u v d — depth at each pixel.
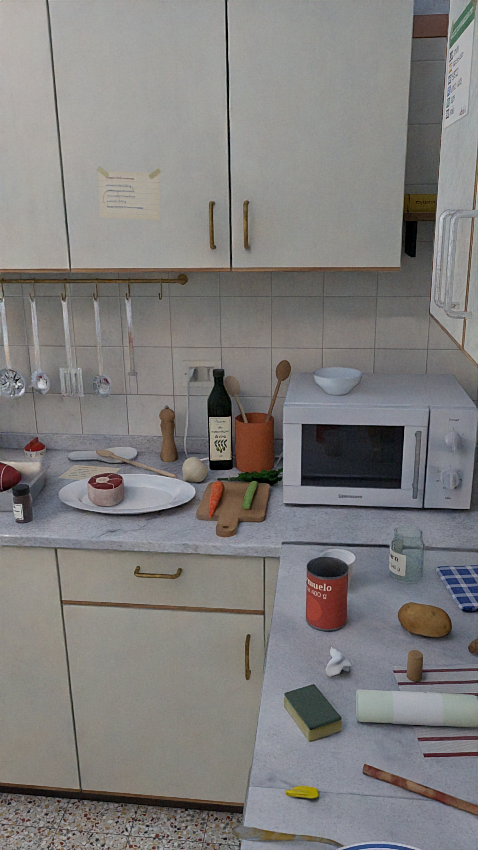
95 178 1.651
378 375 1.970
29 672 1.784
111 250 1.697
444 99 1.200
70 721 1.816
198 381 2.113
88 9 1.544
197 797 1.842
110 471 2.031
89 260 1.711
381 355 2.032
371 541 1.592
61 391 2.183
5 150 1.656
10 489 1.871
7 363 2.096
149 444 2.178
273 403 2.019
